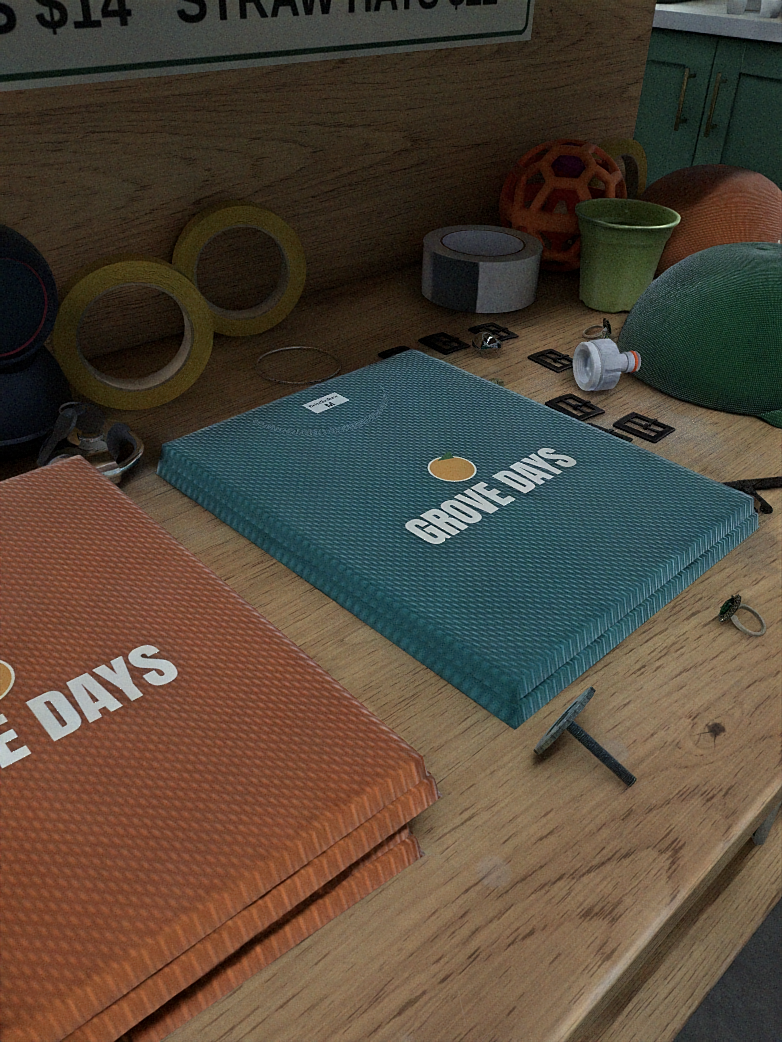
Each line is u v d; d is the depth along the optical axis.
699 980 0.802
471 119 0.895
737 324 0.651
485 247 0.882
